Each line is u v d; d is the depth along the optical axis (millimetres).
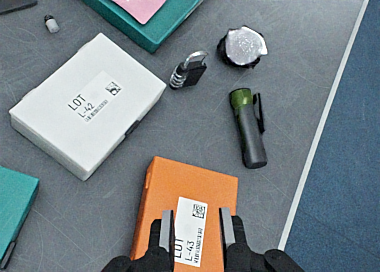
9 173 610
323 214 1801
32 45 757
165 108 786
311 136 860
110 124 685
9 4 768
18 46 749
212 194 689
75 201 670
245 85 863
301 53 945
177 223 652
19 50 746
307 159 840
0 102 699
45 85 679
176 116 786
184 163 752
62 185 674
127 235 673
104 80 714
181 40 861
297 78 912
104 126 680
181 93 810
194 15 898
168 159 691
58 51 768
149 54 824
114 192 694
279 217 766
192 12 899
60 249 637
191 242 647
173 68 827
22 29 764
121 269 231
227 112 824
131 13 833
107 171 705
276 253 234
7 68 726
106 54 736
